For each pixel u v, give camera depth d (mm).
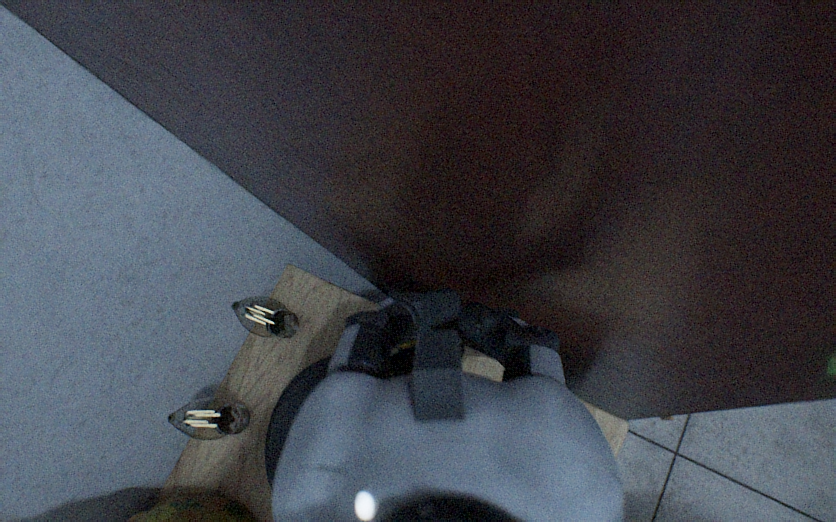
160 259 361
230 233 414
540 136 115
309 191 292
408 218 243
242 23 132
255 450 418
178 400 429
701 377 269
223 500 394
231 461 421
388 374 245
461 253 259
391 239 312
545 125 110
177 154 343
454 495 115
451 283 361
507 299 318
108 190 308
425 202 205
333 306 445
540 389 159
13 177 261
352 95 141
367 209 265
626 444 1067
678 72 78
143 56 198
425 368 133
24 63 247
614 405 665
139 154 318
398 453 127
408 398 146
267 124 206
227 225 407
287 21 120
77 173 288
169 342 397
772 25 64
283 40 130
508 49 92
